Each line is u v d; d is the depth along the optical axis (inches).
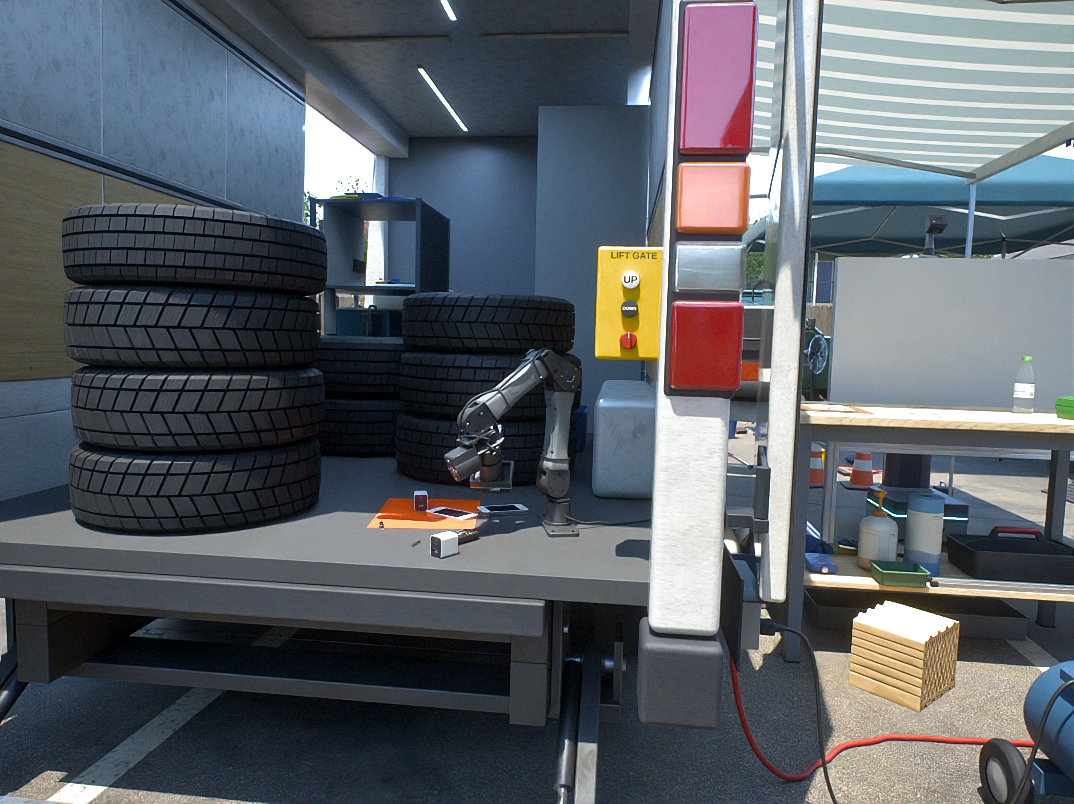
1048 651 101.77
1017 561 97.54
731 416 229.63
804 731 79.11
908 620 88.38
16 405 76.28
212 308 62.65
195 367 63.52
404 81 149.87
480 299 85.50
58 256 80.66
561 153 136.52
